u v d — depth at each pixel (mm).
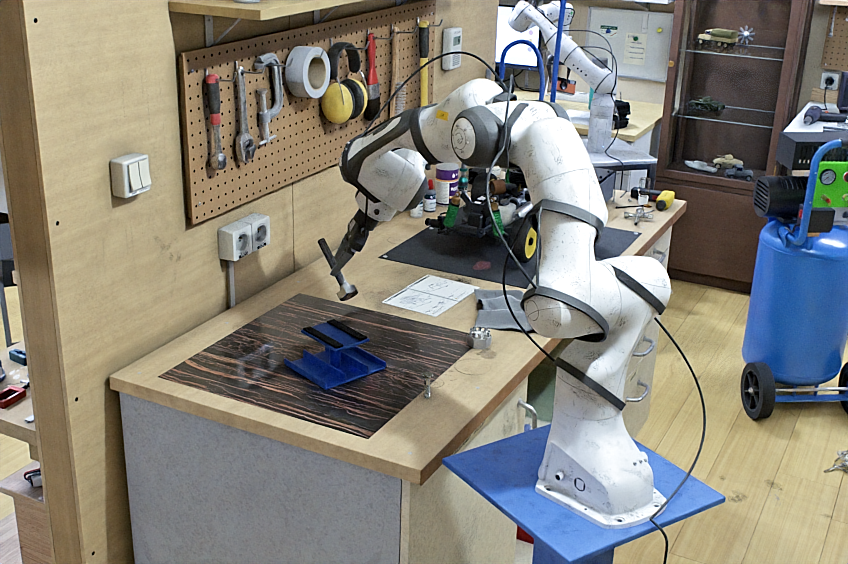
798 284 3626
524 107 1742
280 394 2037
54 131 1859
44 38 1798
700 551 3030
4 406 2184
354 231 2213
